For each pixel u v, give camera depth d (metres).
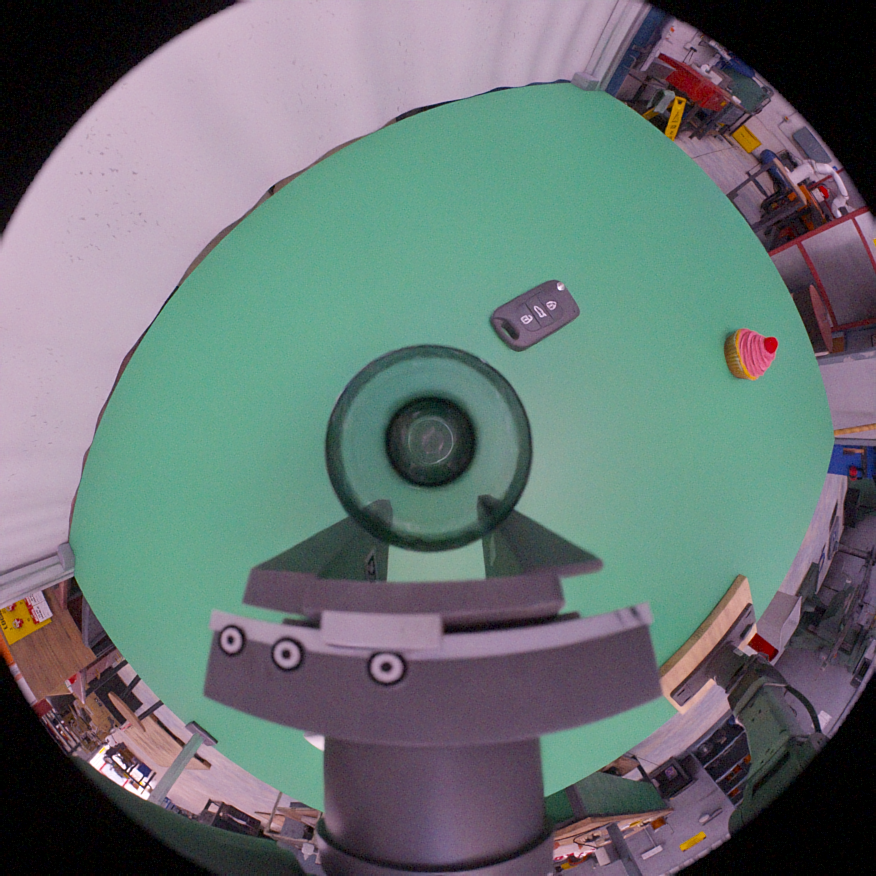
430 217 0.252
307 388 0.254
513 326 0.243
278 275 0.250
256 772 0.269
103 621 0.251
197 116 0.081
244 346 0.251
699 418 0.267
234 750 0.266
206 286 0.246
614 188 0.256
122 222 0.114
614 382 0.262
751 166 1.157
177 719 1.156
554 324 0.241
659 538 0.269
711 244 0.262
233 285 0.248
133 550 0.252
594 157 0.254
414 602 0.054
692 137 1.086
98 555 0.249
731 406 0.269
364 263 0.252
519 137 0.250
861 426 0.293
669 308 0.262
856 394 0.311
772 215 0.823
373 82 0.162
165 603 0.255
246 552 0.257
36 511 0.147
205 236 0.232
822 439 0.283
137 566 0.252
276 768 0.269
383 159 0.247
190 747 0.205
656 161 0.256
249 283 0.249
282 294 0.251
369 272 0.253
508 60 0.180
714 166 1.144
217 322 0.249
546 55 0.169
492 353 0.258
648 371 0.263
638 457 0.265
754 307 0.267
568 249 0.257
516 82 0.234
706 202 0.260
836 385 0.423
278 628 0.053
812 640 0.853
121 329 0.207
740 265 0.265
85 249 0.089
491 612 0.052
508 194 0.253
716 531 0.273
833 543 1.278
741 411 0.269
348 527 0.105
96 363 0.198
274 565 0.066
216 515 0.255
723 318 0.265
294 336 0.252
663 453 0.266
